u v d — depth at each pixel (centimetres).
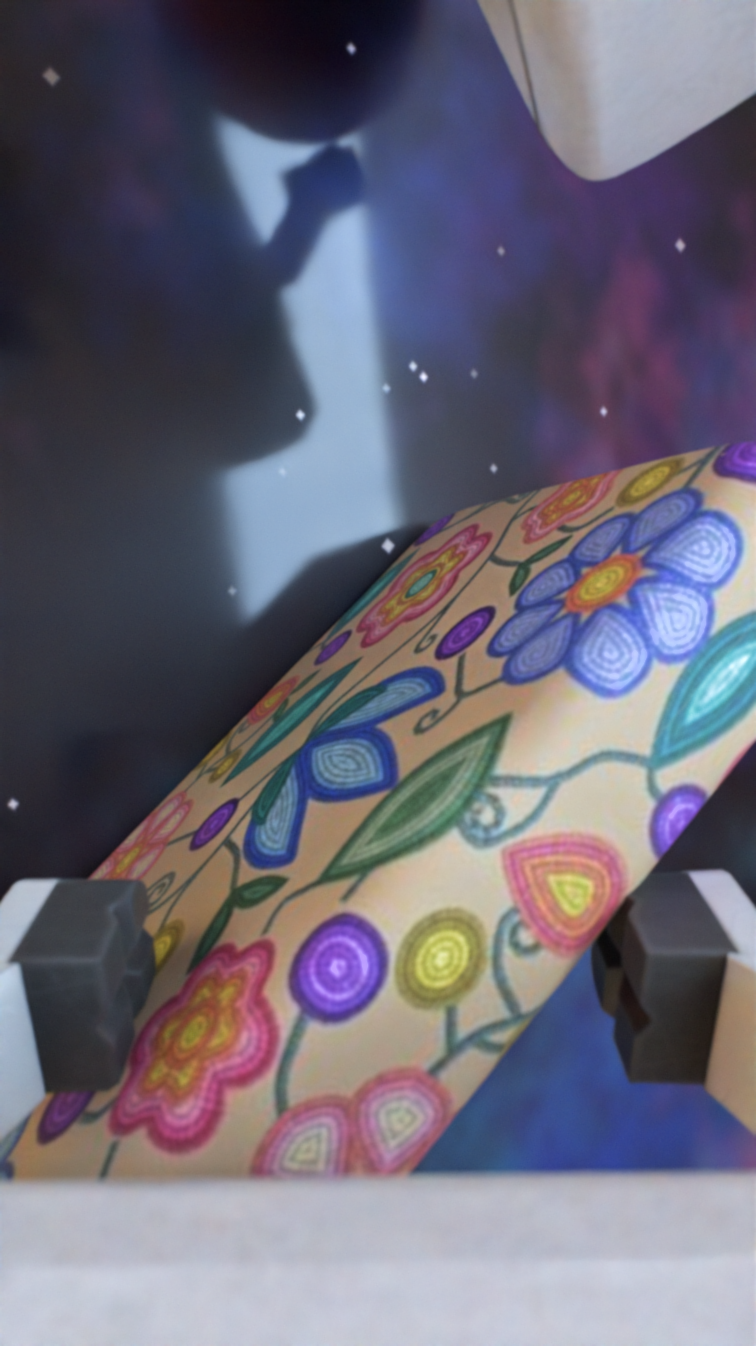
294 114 17.3
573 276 19.9
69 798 16.6
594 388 20.3
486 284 19.1
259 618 17.7
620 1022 9.2
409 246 18.4
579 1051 21.5
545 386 19.8
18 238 15.6
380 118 17.9
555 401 20.0
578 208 19.8
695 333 21.3
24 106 15.4
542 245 19.6
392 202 18.1
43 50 15.5
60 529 16.2
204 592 17.3
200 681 17.3
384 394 18.4
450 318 18.8
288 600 17.9
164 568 16.9
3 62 15.3
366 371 18.2
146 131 16.2
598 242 20.1
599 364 20.3
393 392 18.5
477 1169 20.7
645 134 8.9
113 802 16.9
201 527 17.1
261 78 17.0
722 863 22.9
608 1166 22.2
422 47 18.2
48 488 16.0
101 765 16.7
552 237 19.6
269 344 17.4
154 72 16.2
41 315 15.8
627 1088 22.2
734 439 22.0
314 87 17.4
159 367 16.6
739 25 7.7
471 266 18.9
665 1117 22.8
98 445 16.3
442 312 18.8
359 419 18.2
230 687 17.6
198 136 16.6
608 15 6.8
